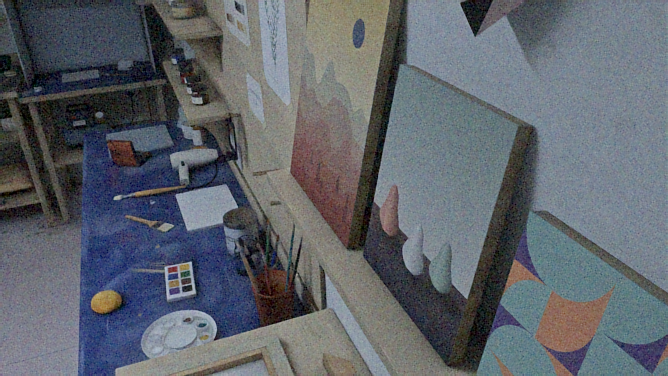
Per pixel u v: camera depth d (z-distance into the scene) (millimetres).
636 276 402
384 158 701
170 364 1063
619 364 405
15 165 3527
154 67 3394
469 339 624
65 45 3467
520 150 490
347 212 778
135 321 1380
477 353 605
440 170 587
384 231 707
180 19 1906
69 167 3920
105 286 1509
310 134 902
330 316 1197
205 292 1473
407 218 653
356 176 746
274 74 1238
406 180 652
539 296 477
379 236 720
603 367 418
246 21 1395
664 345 372
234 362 1071
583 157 437
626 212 408
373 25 685
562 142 455
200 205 1865
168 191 1987
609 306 411
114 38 3553
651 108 370
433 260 605
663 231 381
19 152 3754
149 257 1625
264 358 1070
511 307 510
